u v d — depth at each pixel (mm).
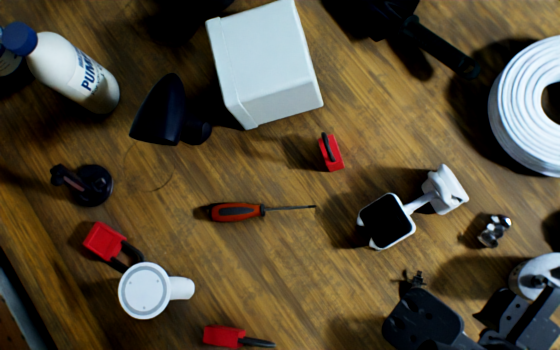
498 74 813
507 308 489
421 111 824
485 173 792
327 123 848
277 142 857
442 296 774
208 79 897
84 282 876
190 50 912
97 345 810
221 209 827
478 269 772
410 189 808
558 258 680
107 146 910
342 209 821
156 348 837
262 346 774
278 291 818
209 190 864
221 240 847
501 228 753
